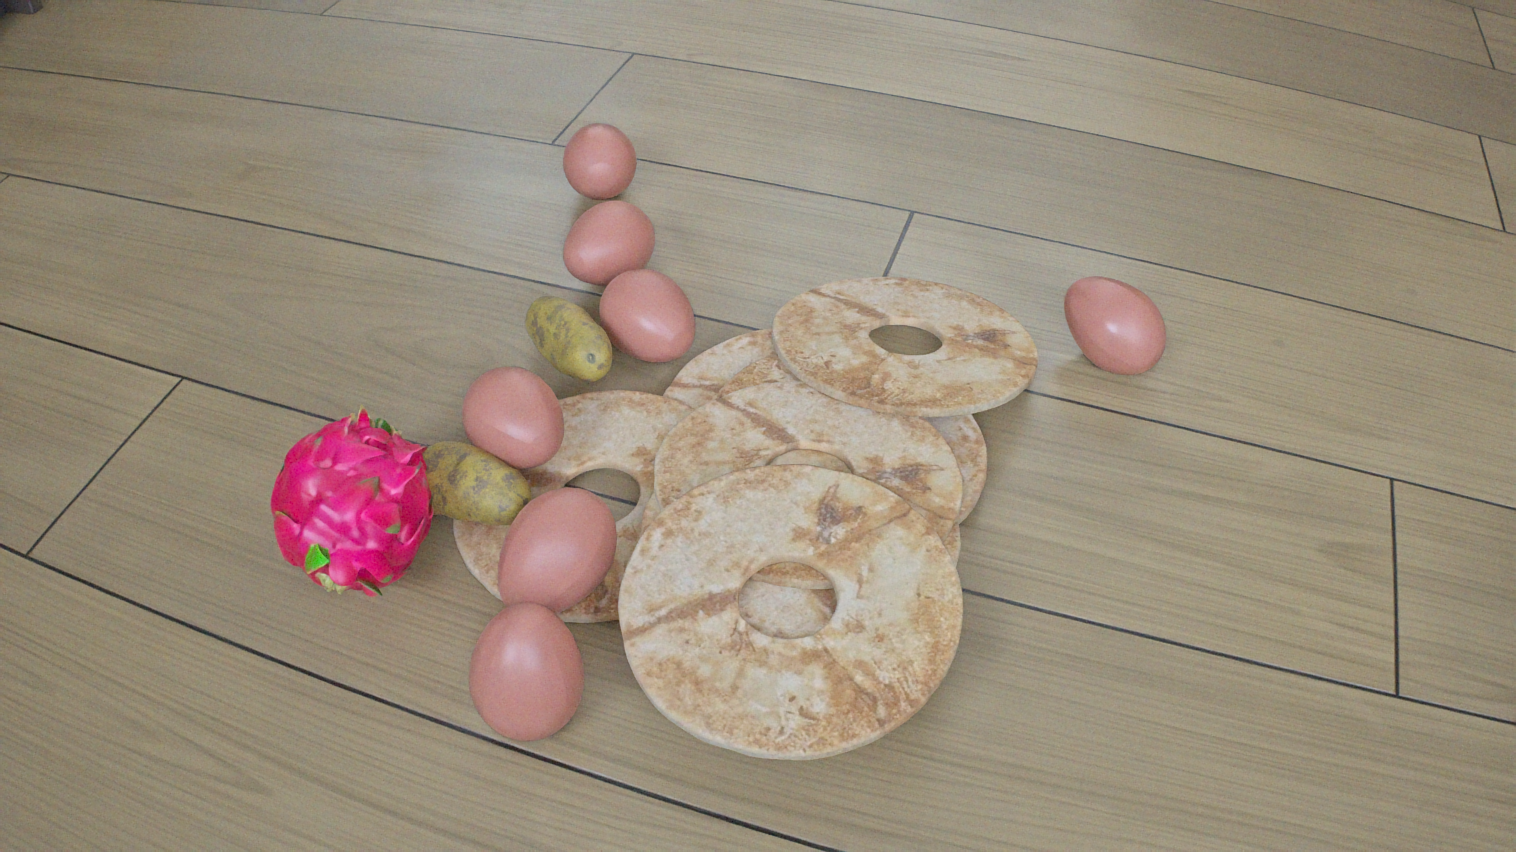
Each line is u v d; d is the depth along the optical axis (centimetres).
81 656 65.6
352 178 101.3
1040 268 91.8
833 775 61.3
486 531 72.0
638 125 106.8
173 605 68.5
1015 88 112.1
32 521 73.0
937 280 90.6
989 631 67.8
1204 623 67.9
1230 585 69.9
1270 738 62.3
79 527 72.8
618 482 76.0
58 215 98.8
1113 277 91.2
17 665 64.9
